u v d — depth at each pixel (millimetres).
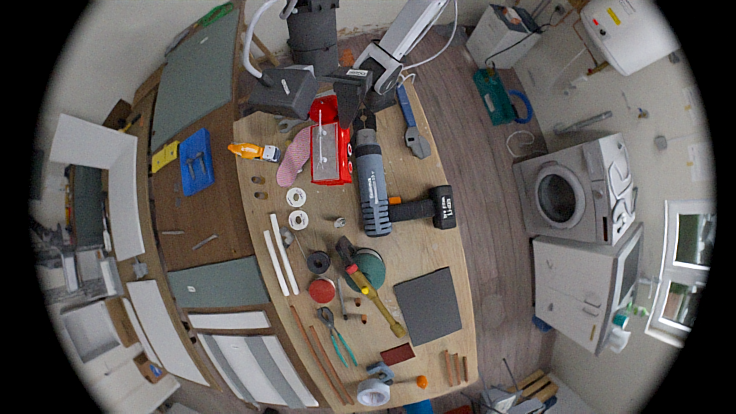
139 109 631
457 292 515
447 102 1414
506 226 1384
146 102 633
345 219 520
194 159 572
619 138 558
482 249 1376
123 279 588
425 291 507
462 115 1412
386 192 486
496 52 1170
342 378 500
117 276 571
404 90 520
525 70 1309
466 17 1342
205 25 604
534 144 1413
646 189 462
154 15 388
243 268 574
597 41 352
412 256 518
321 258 486
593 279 661
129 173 598
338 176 296
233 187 601
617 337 398
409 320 504
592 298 647
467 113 1413
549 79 1090
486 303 1360
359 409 493
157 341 561
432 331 503
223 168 603
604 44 323
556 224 966
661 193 334
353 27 1360
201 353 1302
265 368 547
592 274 673
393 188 523
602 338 476
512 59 1264
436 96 1415
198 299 565
